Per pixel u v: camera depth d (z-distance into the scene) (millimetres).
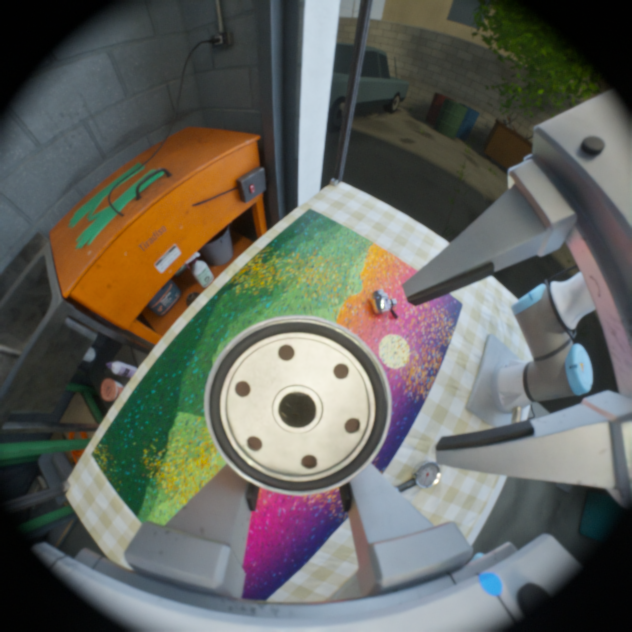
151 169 518
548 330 229
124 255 452
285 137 687
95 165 463
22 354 250
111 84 302
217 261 1137
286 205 1034
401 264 494
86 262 348
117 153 520
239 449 53
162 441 296
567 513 628
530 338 266
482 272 53
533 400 266
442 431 341
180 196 520
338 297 444
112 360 921
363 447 55
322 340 64
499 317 458
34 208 320
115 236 392
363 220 548
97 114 340
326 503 280
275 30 285
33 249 369
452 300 464
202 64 468
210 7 246
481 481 287
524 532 643
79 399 764
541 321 238
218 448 52
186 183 509
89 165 440
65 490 180
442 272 61
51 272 365
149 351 803
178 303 1067
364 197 595
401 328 425
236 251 1230
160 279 631
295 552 229
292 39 320
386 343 410
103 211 423
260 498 276
